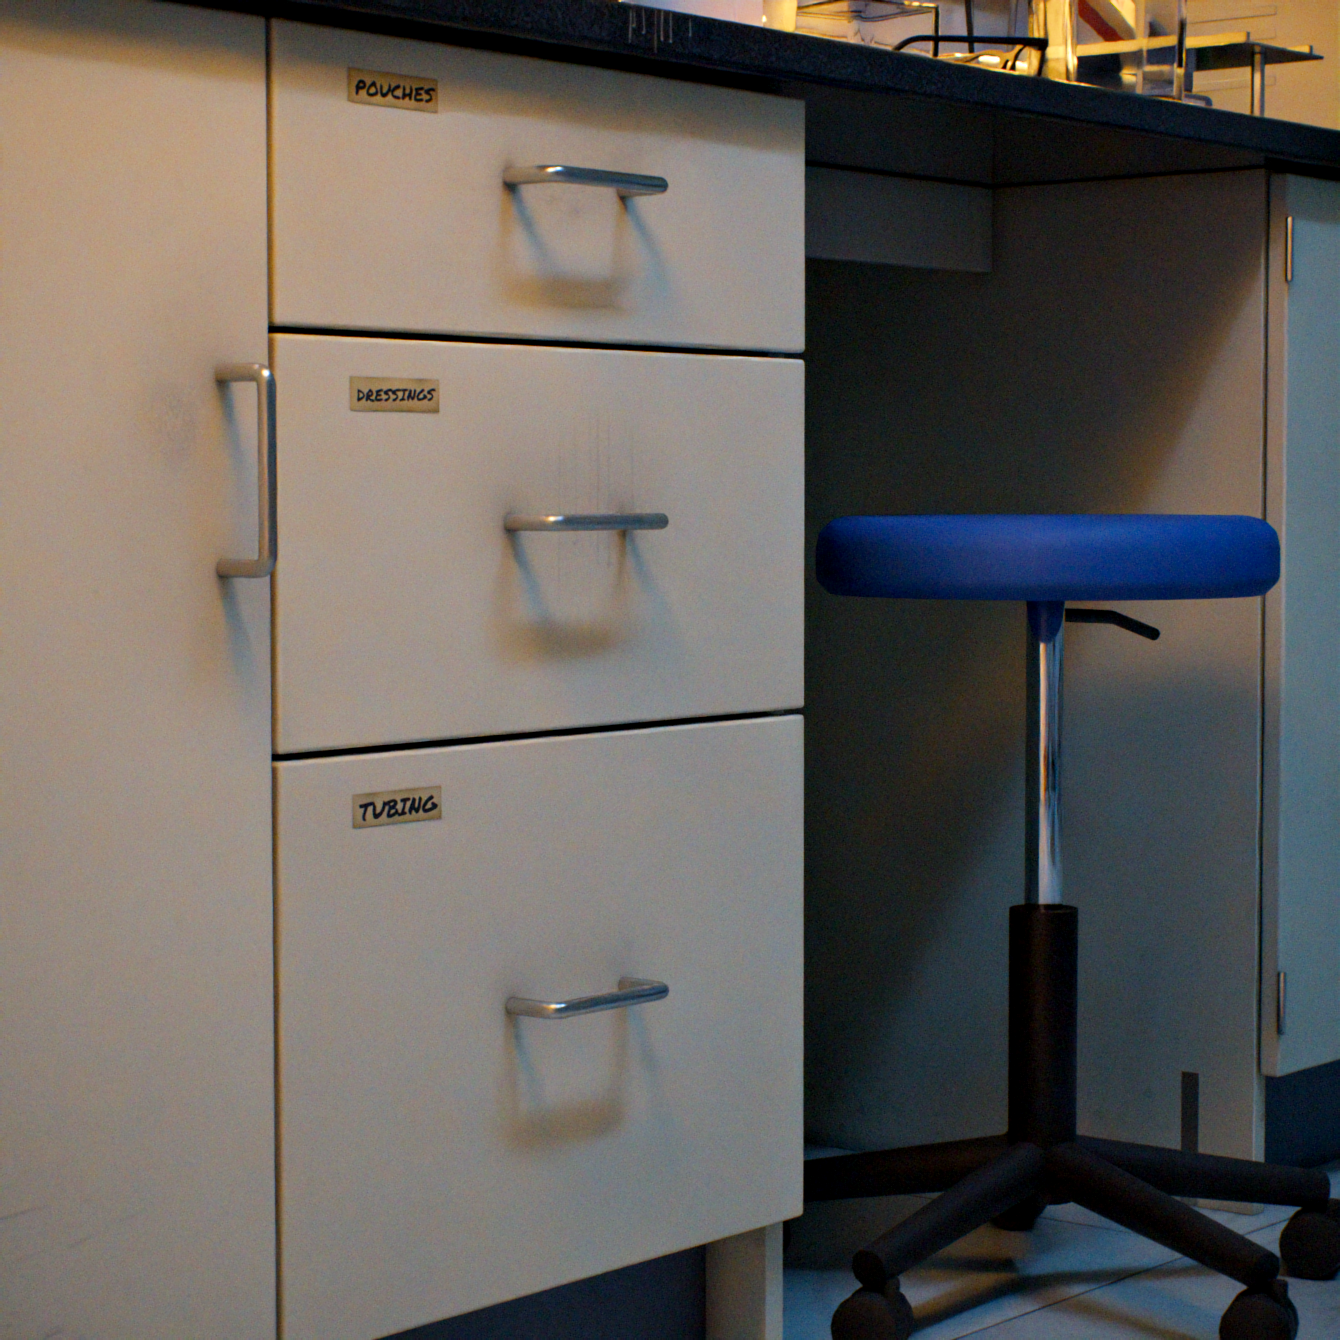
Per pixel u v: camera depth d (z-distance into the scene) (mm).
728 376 1982
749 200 1992
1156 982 2623
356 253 1730
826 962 2838
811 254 2498
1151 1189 2226
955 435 2724
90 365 1591
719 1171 2005
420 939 1789
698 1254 2105
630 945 1930
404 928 1779
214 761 1665
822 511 2818
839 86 2023
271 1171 1707
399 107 1751
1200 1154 2352
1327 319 2574
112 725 1610
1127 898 2637
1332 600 2598
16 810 1565
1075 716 2661
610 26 1846
